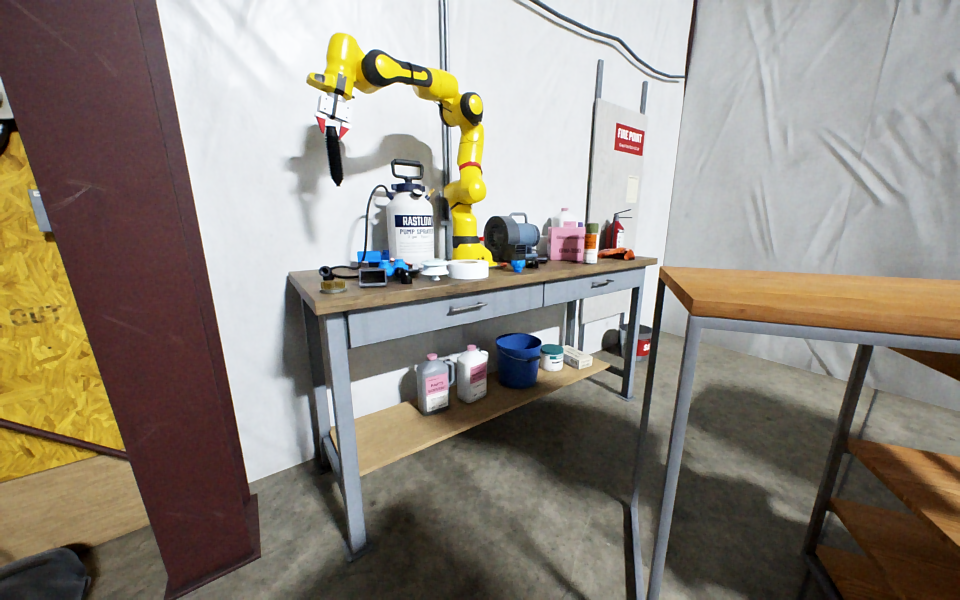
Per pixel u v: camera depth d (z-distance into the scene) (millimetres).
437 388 1598
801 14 2331
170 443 891
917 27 1947
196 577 1028
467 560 1111
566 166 2237
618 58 2364
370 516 1273
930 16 1909
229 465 995
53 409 1033
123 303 762
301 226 1372
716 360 2710
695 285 771
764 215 2624
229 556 1072
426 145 1629
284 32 1227
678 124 3005
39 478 1039
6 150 896
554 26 1972
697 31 2845
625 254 1784
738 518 1274
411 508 1309
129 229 735
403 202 1337
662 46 2673
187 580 1015
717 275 913
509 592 1017
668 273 942
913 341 545
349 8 1334
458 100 1300
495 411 1642
